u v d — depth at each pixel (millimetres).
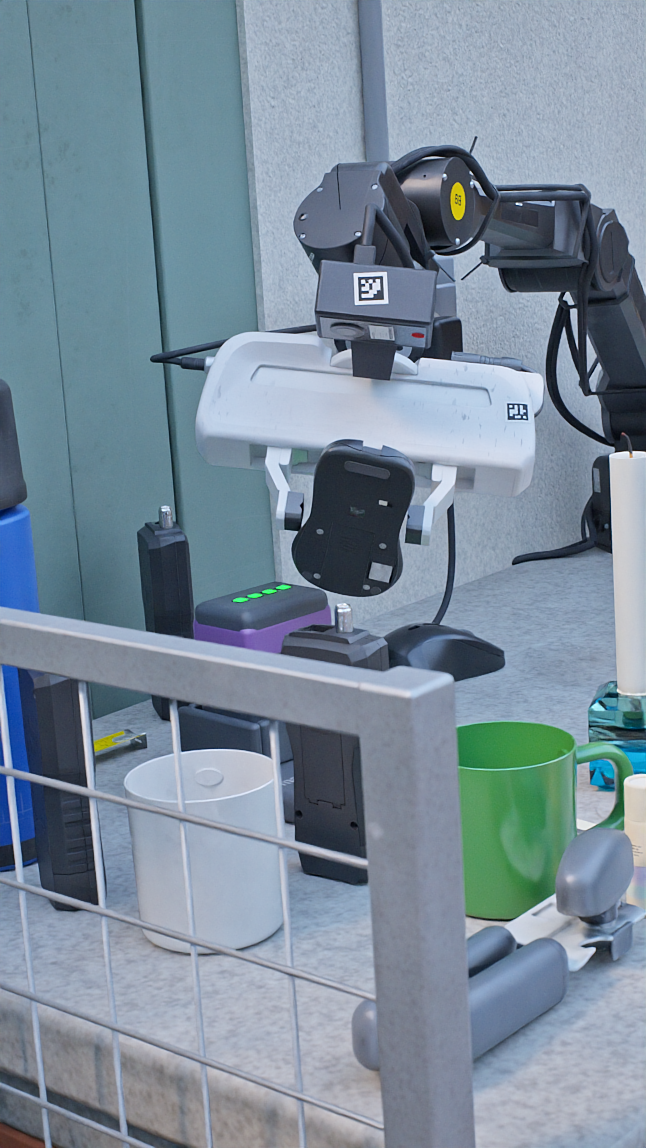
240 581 1393
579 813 1044
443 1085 642
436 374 1108
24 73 1187
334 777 954
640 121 1746
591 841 842
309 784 965
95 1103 832
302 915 929
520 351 1633
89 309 1255
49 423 1233
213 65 1316
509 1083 753
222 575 1377
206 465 1352
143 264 1289
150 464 1314
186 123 1302
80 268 1245
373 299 1030
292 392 1100
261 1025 816
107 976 762
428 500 1071
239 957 701
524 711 1233
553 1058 771
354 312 1029
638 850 893
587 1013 808
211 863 875
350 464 1034
